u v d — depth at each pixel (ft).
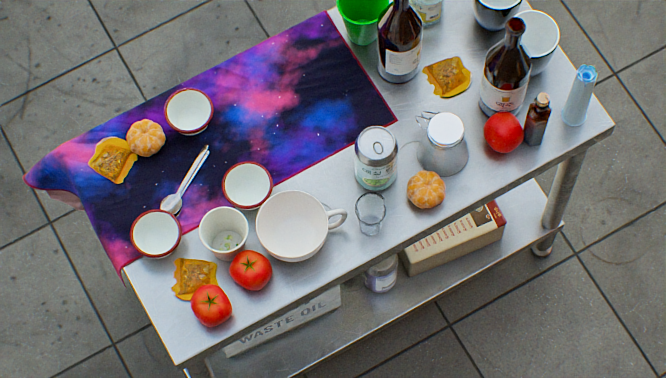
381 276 8.126
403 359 8.827
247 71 7.347
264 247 6.768
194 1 9.864
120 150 7.164
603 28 9.709
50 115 9.545
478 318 8.920
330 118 7.232
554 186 8.038
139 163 7.159
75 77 9.653
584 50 9.645
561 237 9.119
